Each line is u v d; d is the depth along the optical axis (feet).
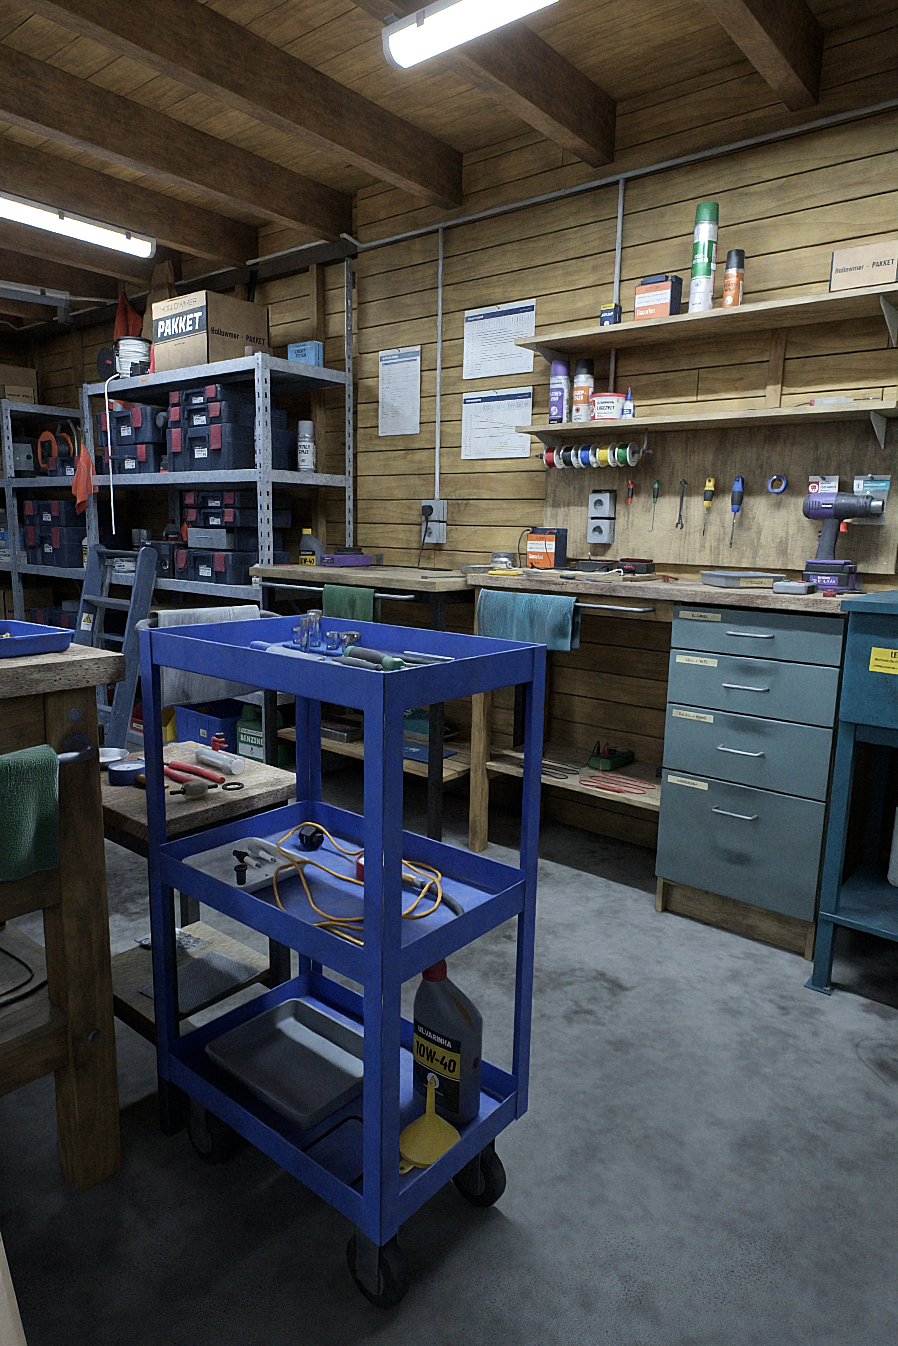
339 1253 3.927
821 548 7.113
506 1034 5.649
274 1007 4.796
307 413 11.777
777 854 6.695
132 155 8.449
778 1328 3.606
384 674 2.975
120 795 4.600
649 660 8.714
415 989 6.170
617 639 8.920
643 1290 3.772
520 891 3.875
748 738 6.729
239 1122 3.953
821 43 6.947
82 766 3.941
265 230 11.857
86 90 8.023
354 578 8.743
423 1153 3.792
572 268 8.719
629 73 7.672
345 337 11.122
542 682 3.776
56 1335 3.503
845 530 7.000
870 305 6.657
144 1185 4.301
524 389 9.247
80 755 3.714
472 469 9.872
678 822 7.217
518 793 9.801
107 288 14.275
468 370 9.696
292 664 3.283
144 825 4.180
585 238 8.586
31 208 9.572
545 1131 4.750
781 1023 5.848
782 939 6.924
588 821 9.441
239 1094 4.240
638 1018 5.868
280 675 3.339
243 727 11.184
